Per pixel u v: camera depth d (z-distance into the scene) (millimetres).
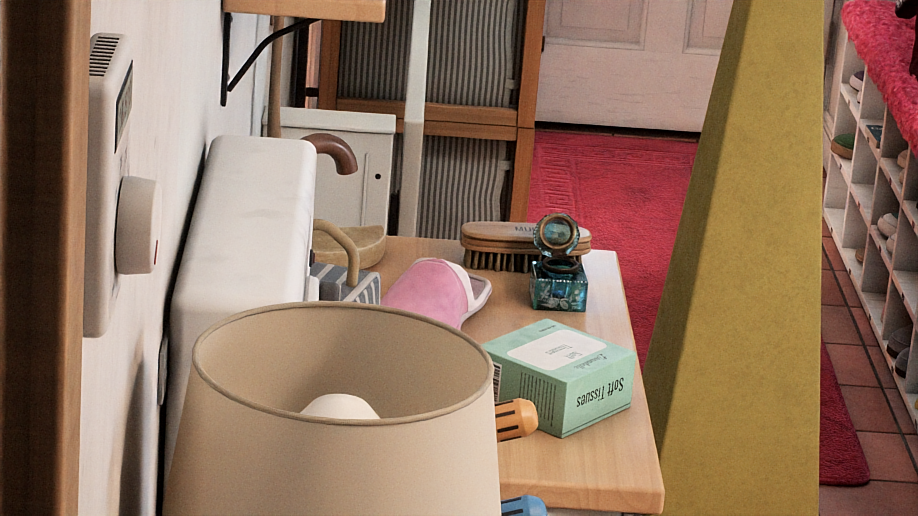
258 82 3073
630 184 5601
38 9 929
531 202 5427
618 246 5224
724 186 3165
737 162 3158
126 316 1509
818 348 3233
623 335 2712
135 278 1553
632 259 5159
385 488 1516
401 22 4259
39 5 929
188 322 1794
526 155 4326
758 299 3209
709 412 3244
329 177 3259
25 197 932
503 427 2118
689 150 5851
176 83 1776
